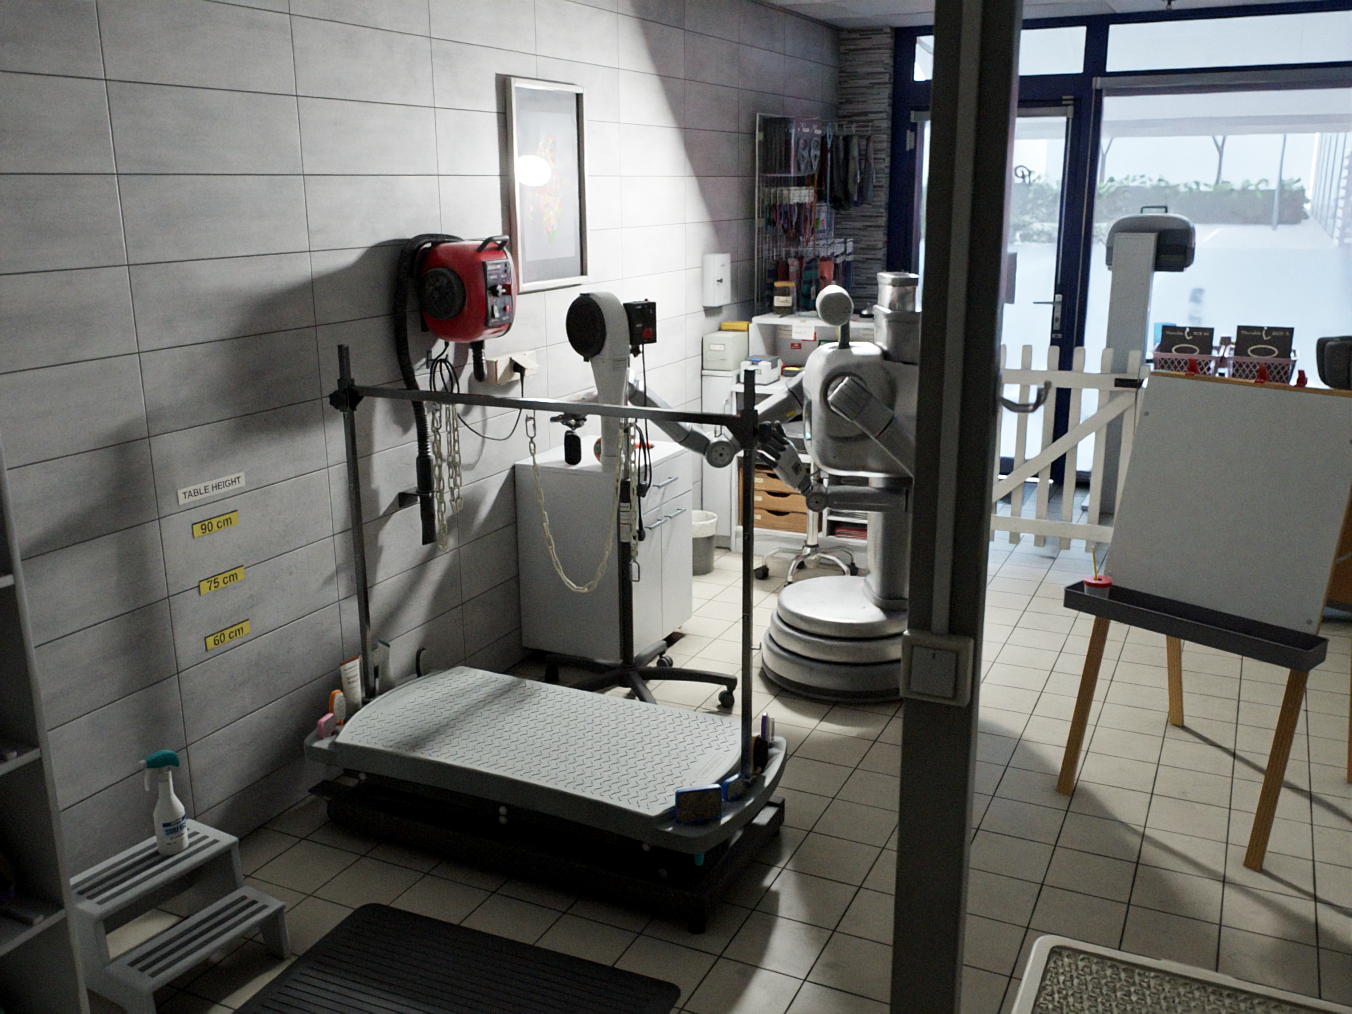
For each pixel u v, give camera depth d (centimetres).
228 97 299.8
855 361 397.2
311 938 287.2
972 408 144.6
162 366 290.4
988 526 149.9
